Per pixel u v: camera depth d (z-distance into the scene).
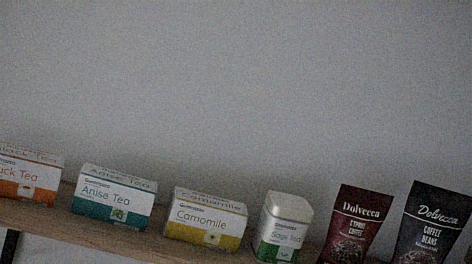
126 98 1.776
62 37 1.728
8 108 1.764
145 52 1.750
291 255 1.737
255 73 1.780
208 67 1.769
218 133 1.813
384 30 1.773
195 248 1.706
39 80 1.751
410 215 1.767
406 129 1.842
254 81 1.785
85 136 1.794
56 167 1.653
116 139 1.801
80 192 1.673
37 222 1.610
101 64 1.750
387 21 1.768
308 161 1.847
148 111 1.788
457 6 1.769
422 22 1.774
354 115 1.824
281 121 1.816
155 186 1.714
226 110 1.799
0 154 1.631
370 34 1.773
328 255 1.774
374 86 1.808
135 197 1.676
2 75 1.742
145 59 1.754
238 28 1.749
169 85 1.774
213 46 1.756
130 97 1.776
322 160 1.849
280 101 1.802
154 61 1.757
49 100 1.765
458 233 1.786
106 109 1.780
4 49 1.727
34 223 1.605
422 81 1.812
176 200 1.689
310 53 1.776
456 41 1.792
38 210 1.655
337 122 1.826
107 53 1.745
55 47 1.733
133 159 1.817
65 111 1.774
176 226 1.704
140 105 1.782
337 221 1.753
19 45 1.726
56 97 1.764
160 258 1.645
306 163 1.848
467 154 1.870
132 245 1.639
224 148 1.824
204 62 1.765
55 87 1.758
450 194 1.761
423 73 1.807
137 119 1.791
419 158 1.864
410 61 1.797
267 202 1.739
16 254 1.862
